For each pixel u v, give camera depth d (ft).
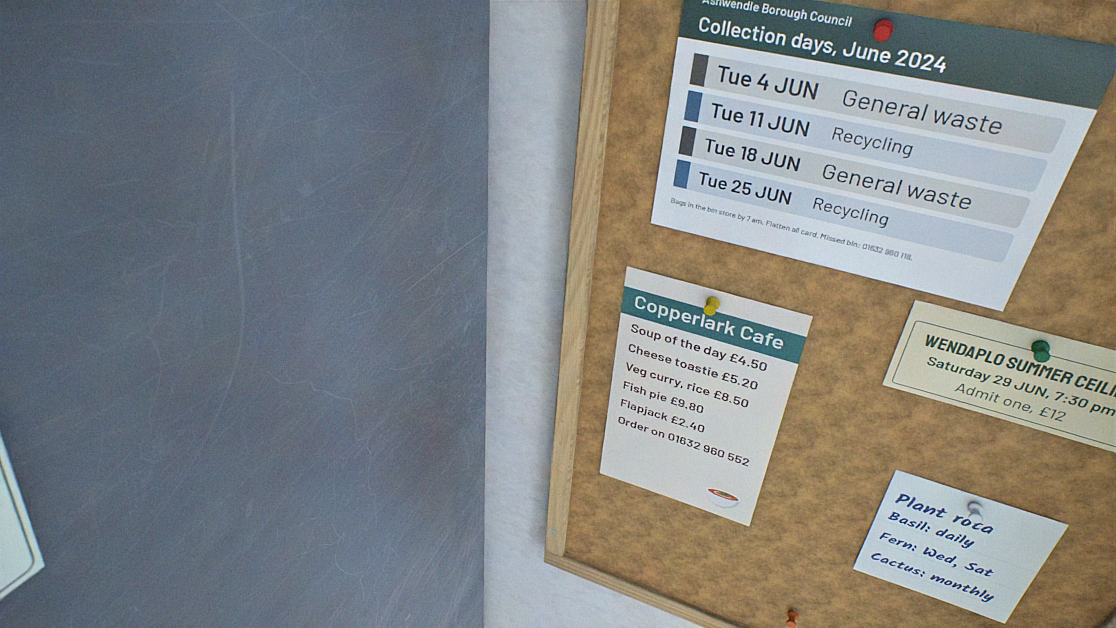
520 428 2.210
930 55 1.287
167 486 1.017
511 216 1.846
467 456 2.009
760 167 1.500
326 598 1.510
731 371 1.770
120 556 0.974
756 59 1.402
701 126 1.506
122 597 0.997
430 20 1.287
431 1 1.274
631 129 1.574
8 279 0.740
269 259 1.080
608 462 2.079
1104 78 1.206
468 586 2.318
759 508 1.954
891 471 1.739
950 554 1.783
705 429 1.888
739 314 1.686
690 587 2.212
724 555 2.090
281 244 1.095
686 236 1.647
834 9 1.309
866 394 1.665
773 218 1.542
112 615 0.990
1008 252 1.395
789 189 1.499
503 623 2.767
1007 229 1.376
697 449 1.931
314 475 1.345
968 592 1.817
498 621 2.774
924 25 1.268
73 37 0.733
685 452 1.952
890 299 1.535
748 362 1.739
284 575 1.345
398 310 1.458
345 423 1.393
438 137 1.418
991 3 1.220
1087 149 1.268
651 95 1.520
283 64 1.000
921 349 1.557
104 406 0.886
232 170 0.969
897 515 1.787
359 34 1.126
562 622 2.616
